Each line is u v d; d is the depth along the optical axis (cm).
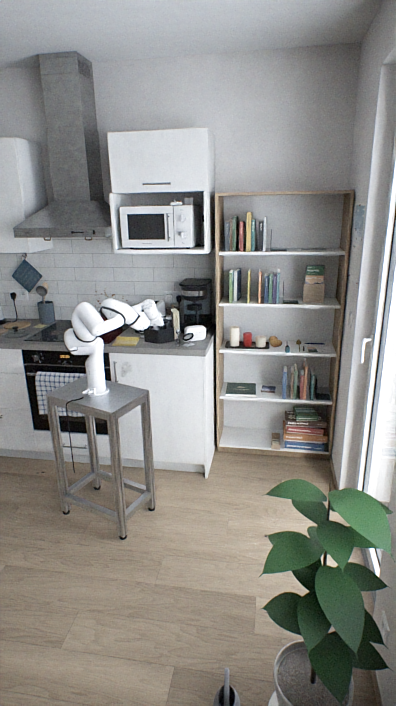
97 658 180.5
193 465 301.7
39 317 331.9
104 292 328.8
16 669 176.9
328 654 131.0
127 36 238.4
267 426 339.9
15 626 194.9
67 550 237.0
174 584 214.7
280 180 284.7
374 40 216.7
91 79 280.7
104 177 302.9
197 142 255.4
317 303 283.7
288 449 312.2
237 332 301.8
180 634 189.8
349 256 267.3
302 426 310.9
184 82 276.0
